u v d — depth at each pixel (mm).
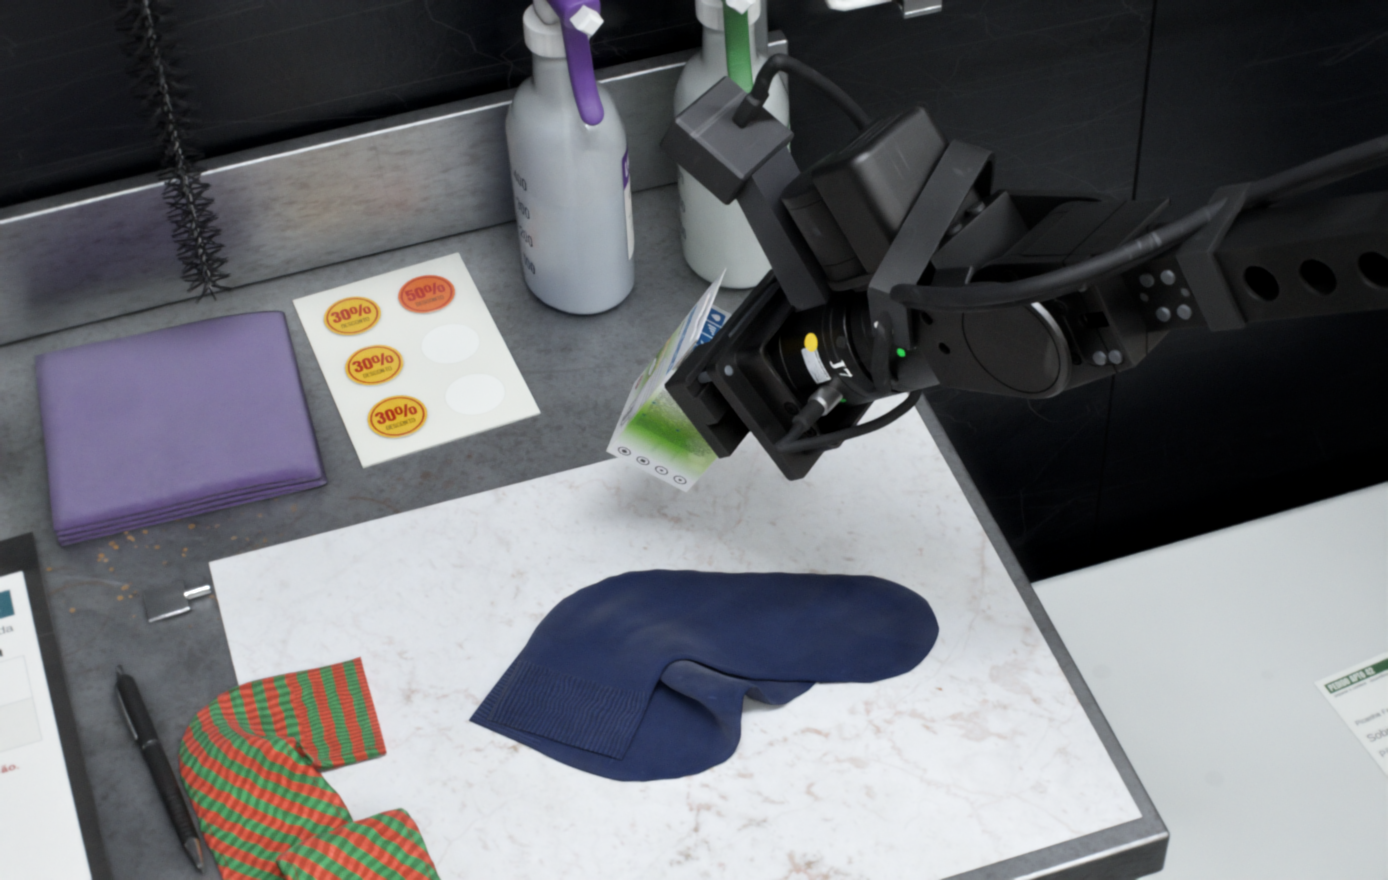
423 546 1278
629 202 1372
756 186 1064
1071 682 1200
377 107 1398
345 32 1355
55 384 1353
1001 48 1520
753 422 1098
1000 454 1792
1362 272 864
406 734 1190
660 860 1132
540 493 1303
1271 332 1796
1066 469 1829
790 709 1193
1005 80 1539
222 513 1301
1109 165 1622
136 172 1374
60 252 1372
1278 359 1821
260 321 1401
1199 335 1772
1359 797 1595
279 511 1301
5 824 1152
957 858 1127
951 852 1129
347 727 1189
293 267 1435
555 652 1218
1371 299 866
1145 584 1736
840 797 1154
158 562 1277
